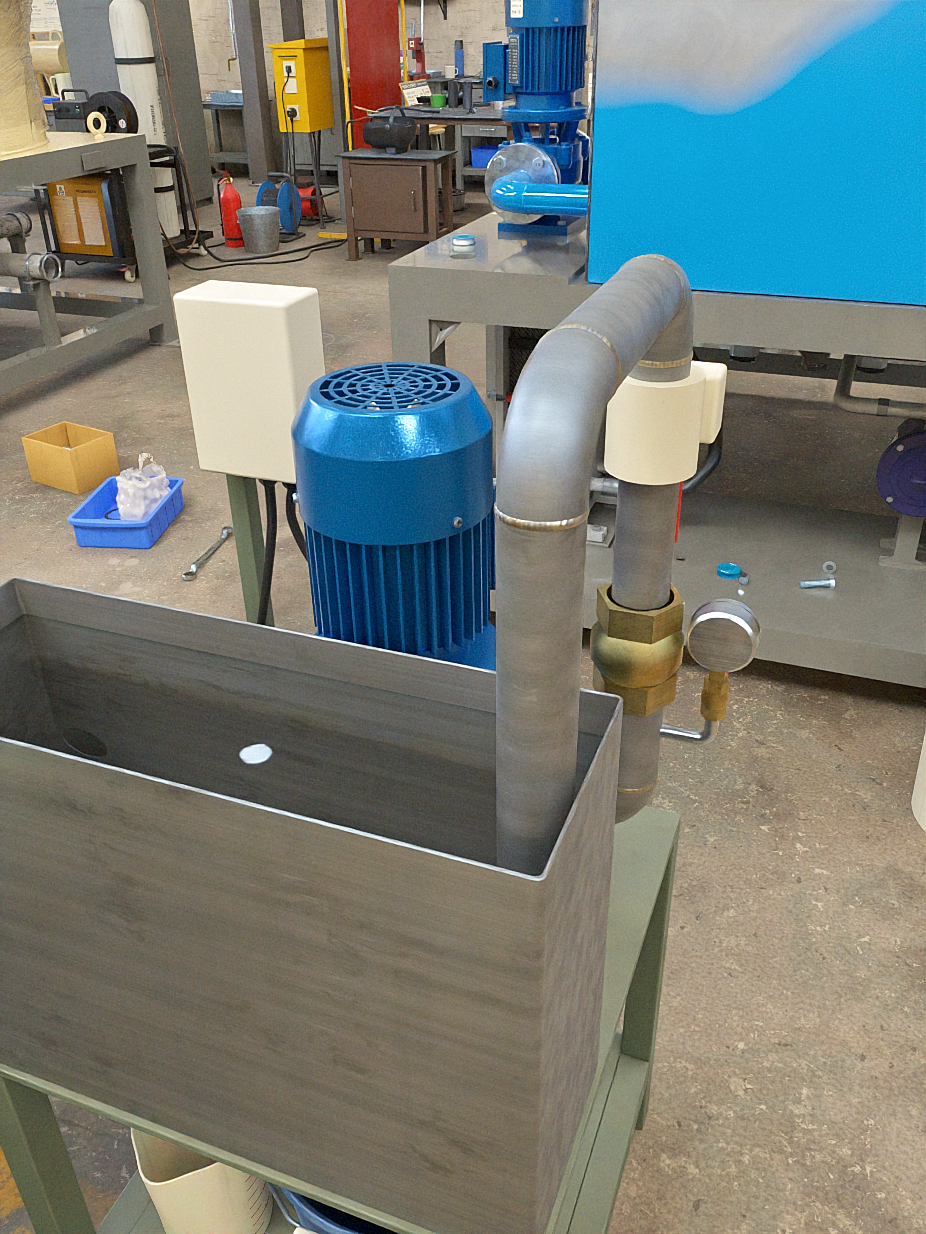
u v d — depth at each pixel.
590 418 0.550
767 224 1.885
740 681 2.412
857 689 2.375
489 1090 0.691
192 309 1.040
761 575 2.454
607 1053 0.943
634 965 1.028
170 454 3.707
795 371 3.961
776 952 1.730
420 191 6.059
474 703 0.781
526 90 2.291
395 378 1.000
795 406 4.000
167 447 3.767
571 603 0.583
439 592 0.954
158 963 0.766
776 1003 1.643
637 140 1.898
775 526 2.677
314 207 7.542
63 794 0.707
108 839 0.713
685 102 1.839
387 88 7.046
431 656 0.994
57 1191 1.059
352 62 6.554
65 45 7.184
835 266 1.877
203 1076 0.821
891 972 1.690
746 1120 1.474
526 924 0.601
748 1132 1.458
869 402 2.293
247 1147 0.850
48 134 4.561
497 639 0.611
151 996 0.792
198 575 2.916
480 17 8.489
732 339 1.986
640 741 0.975
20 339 5.040
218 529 3.169
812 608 2.318
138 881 0.724
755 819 2.009
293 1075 0.772
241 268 6.292
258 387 1.056
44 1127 1.021
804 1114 1.480
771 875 1.881
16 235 4.924
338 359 4.650
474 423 0.896
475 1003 0.653
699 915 1.803
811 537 2.619
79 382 4.442
